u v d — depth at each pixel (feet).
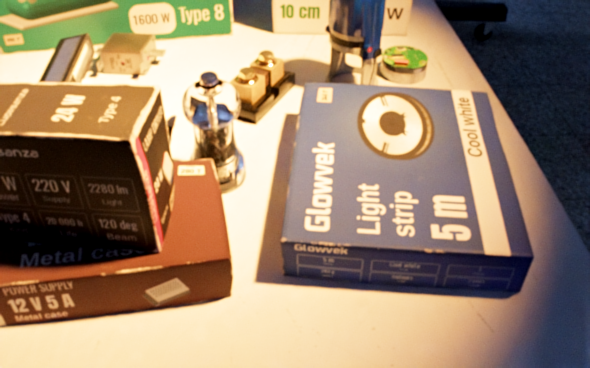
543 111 6.399
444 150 1.589
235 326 1.321
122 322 1.328
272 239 1.522
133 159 1.131
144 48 2.099
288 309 1.355
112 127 1.129
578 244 1.491
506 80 6.887
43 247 1.315
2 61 2.257
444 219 1.391
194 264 1.284
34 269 1.266
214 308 1.359
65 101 1.195
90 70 2.179
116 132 1.118
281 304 1.366
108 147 1.116
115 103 1.187
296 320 1.332
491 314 1.333
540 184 1.671
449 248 1.320
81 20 2.244
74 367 1.237
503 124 1.894
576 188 5.430
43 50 2.306
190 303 1.366
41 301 1.280
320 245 1.340
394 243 1.335
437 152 1.583
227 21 2.320
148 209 1.213
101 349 1.273
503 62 7.211
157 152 1.232
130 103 1.188
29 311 1.294
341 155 1.576
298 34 2.366
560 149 5.882
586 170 5.629
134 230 1.258
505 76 6.956
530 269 1.432
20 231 1.297
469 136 1.636
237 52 2.259
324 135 1.642
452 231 1.360
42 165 1.157
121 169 1.148
